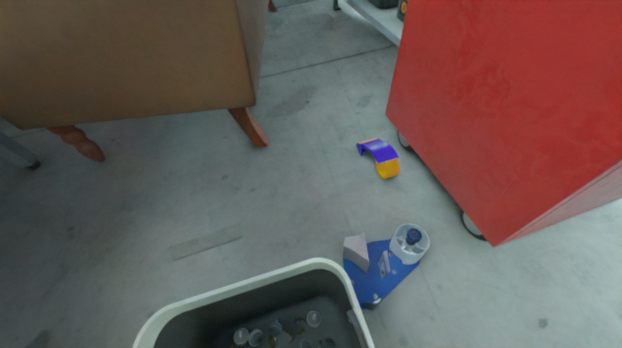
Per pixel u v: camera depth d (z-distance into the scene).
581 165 0.294
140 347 0.318
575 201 0.362
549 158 0.327
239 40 0.544
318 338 0.502
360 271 0.576
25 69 0.562
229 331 0.519
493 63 0.362
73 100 0.634
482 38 0.368
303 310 0.535
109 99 0.639
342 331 0.505
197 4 0.484
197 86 0.625
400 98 0.625
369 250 0.604
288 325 0.519
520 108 0.344
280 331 0.499
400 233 0.604
